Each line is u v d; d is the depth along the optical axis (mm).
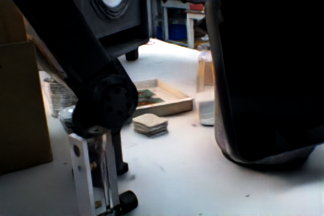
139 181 479
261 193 437
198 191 448
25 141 518
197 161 521
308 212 397
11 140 509
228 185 457
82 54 424
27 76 496
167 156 541
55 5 397
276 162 471
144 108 675
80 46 420
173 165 514
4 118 496
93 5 906
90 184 357
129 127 656
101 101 441
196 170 497
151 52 1312
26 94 502
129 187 466
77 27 413
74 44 417
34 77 501
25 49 486
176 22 9660
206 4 372
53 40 406
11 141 509
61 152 574
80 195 374
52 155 566
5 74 482
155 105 682
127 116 467
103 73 444
